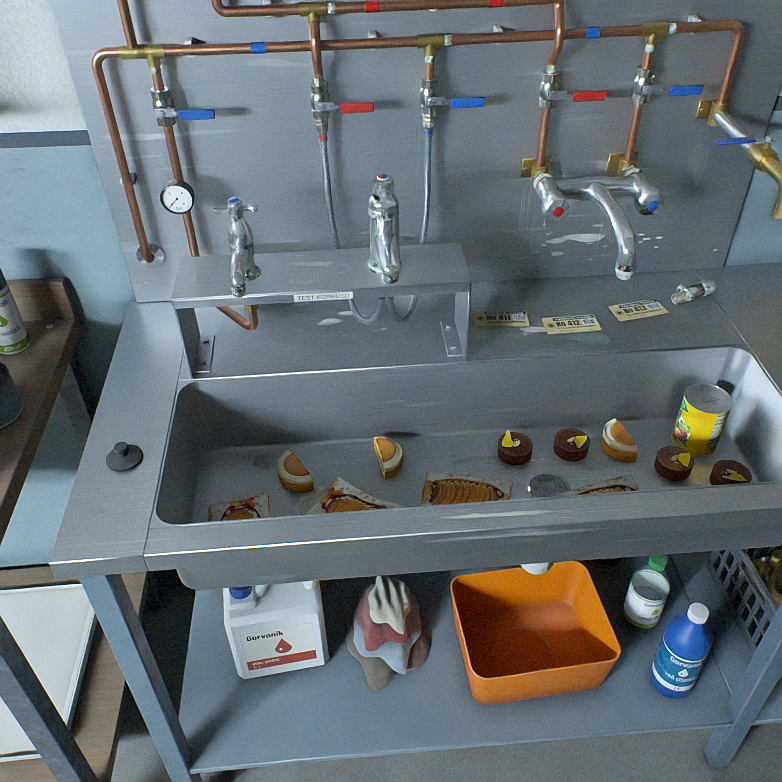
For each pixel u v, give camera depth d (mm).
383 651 1623
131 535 1039
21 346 1374
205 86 1209
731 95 1289
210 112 1171
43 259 1390
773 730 1743
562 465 1338
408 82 1230
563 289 1466
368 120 1264
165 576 2011
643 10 1190
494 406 1367
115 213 1334
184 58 1180
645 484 1302
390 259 1088
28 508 1803
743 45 1238
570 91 1261
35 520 1832
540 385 1346
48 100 1213
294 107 1240
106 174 1288
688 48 1233
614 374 1344
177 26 1150
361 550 1045
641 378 1355
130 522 1056
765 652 1402
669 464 1304
